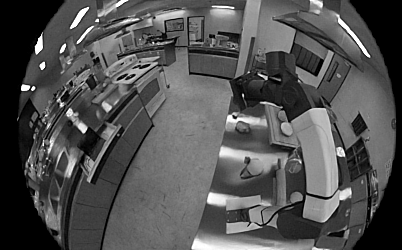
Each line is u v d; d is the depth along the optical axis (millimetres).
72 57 994
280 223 132
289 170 525
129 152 1312
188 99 2366
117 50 3656
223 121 1997
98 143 703
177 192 1234
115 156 1046
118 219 829
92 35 536
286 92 147
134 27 3563
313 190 96
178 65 3694
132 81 1248
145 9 1640
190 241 825
